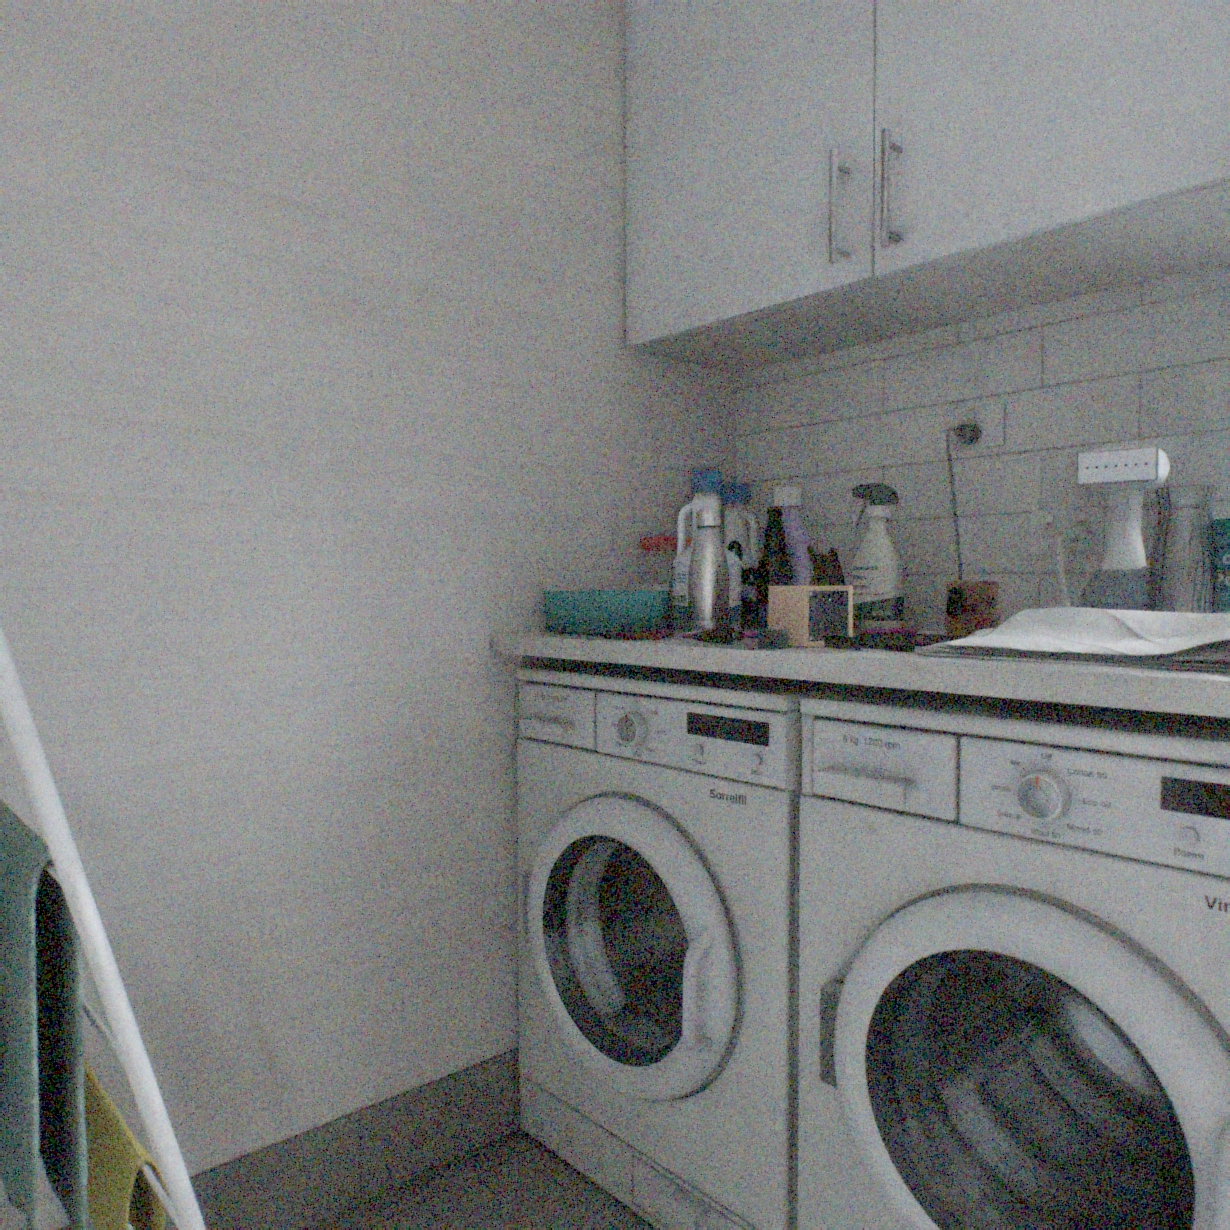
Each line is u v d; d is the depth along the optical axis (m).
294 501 1.430
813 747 1.193
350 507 1.490
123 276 1.268
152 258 1.291
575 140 1.769
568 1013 1.522
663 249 1.772
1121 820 0.919
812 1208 1.216
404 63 1.533
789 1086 1.252
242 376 1.375
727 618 1.593
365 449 1.505
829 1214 1.196
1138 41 1.152
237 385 1.370
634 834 1.384
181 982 1.339
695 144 1.705
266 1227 1.421
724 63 1.649
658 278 1.784
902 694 1.239
